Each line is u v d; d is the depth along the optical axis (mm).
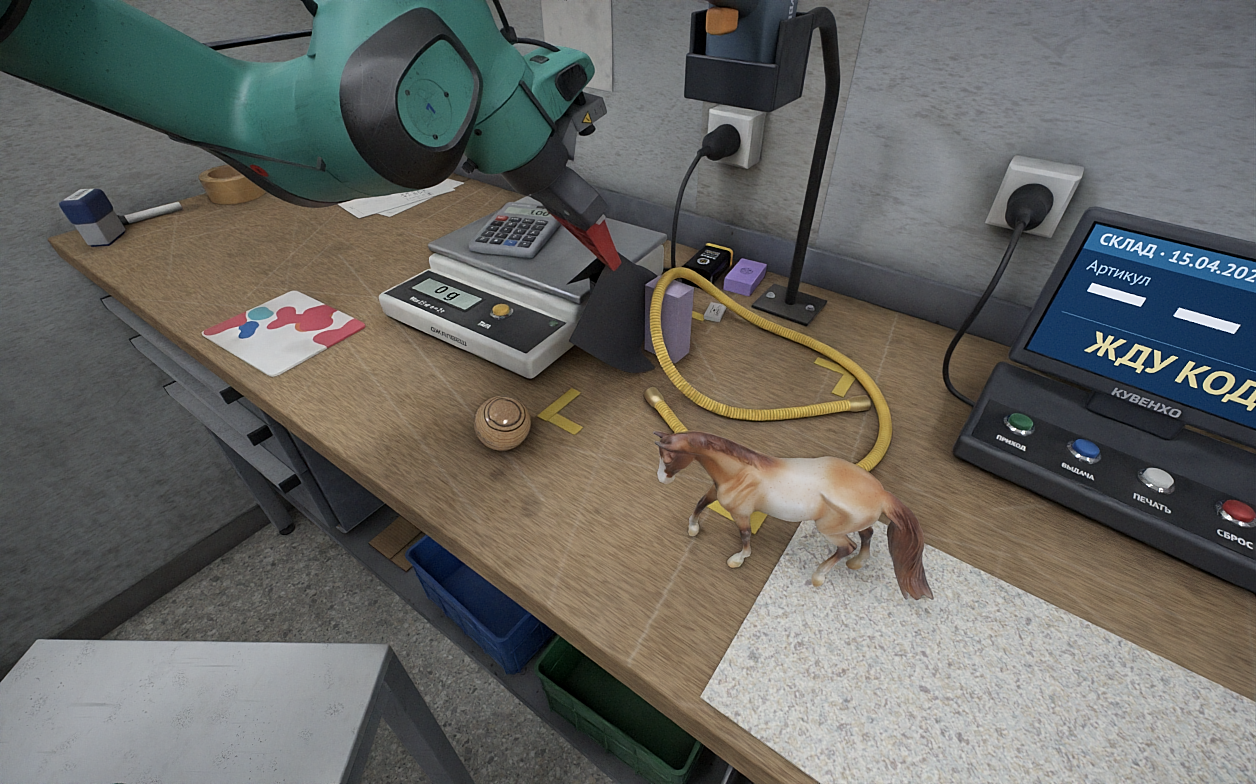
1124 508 513
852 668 432
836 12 698
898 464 599
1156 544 509
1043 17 594
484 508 548
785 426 642
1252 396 516
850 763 383
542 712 1081
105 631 1344
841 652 441
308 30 358
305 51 1242
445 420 643
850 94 738
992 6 612
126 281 879
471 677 1281
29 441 1103
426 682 1272
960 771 380
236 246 975
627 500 558
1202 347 525
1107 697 418
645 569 499
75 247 966
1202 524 498
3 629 1182
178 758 515
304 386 687
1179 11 537
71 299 1076
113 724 536
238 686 564
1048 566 505
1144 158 606
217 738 528
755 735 396
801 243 771
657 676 428
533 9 948
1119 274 543
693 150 914
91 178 1036
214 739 528
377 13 338
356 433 626
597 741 1024
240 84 372
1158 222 519
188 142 367
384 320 802
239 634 1352
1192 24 537
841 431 636
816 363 733
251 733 532
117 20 311
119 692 558
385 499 587
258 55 1175
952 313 787
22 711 544
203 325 787
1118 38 570
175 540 1407
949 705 412
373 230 1031
